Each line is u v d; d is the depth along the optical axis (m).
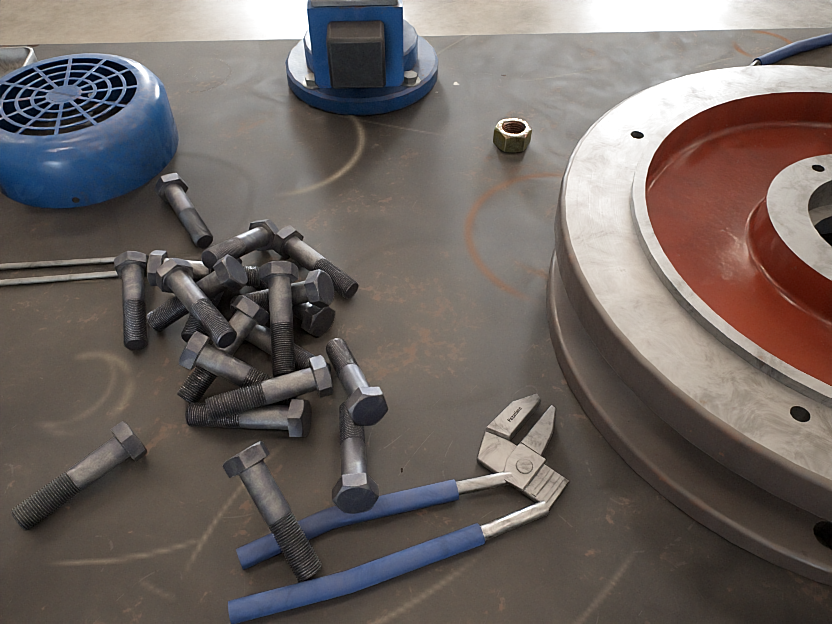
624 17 2.676
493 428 0.462
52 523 0.429
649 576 0.408
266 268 0.495
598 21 2.655
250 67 0.782
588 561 0.414
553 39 0.824
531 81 0.764
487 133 0.700
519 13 2.696
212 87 0.755
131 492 0.443
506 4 2.745
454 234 0.602
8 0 2.763
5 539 0.423
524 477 0.438
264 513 0.399
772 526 0.409
